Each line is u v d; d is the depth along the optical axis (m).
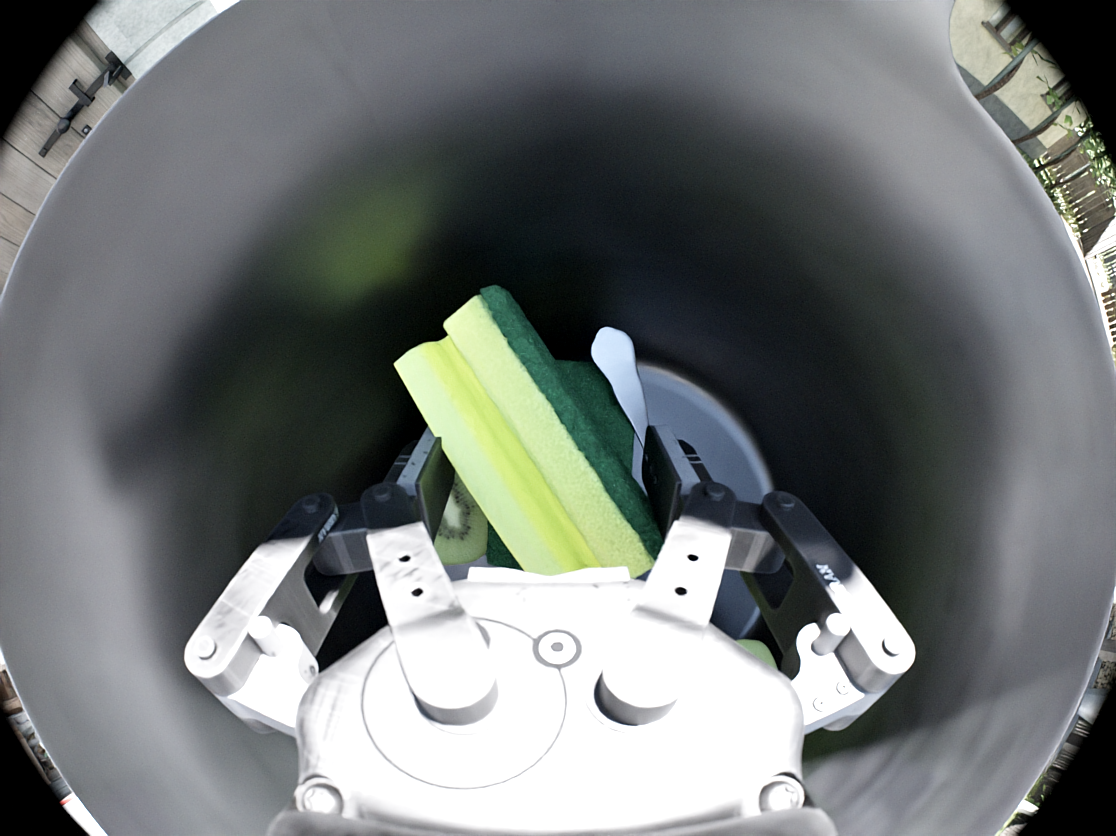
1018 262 0.054
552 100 0.082
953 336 0.092
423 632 0.052
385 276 0.118
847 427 0.166
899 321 0.111
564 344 0.228
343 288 0.109
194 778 0.051
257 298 0.085
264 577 0.066
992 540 0.087
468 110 0.078
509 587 0.072
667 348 0.225
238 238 0.069
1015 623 0.063
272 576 0.066
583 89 0.080
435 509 0.116
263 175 0.062
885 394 0.136
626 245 0.147
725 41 0.061
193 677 0.074
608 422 0.183
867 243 0.100
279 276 0.086
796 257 0.125
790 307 0.149
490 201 0.112
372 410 0.166
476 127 0.084
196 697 0.071
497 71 0.070
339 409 0.145
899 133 0.061
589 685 0.052
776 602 0.085
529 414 0.121
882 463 0.150
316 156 0.068
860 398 0.151
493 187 0.107
